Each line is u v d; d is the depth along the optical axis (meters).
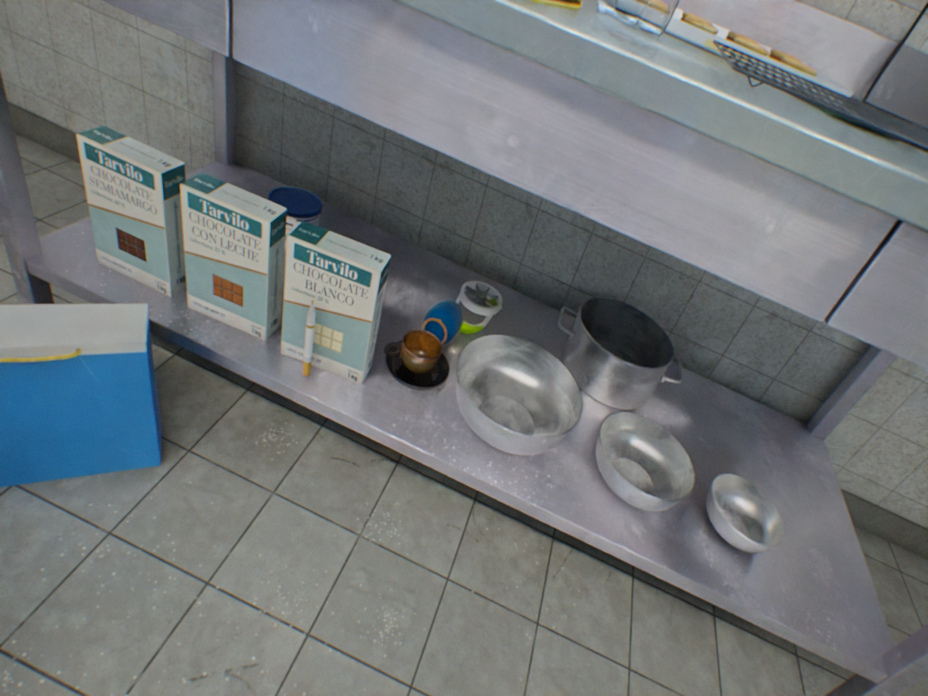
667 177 0.625
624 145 0.621
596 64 0.558
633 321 1.363
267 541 1.021
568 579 1.158
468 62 0.625
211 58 1.426
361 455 1.230
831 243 0.611
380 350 1.134
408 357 1.067
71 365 0.866
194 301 1.043
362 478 1.186
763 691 1.105
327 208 1.492
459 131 0.667
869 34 1.014
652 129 0.605
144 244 1.011
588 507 0.994
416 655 0.954
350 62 0.662
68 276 1.021
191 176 1.402
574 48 0.556
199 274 1.006
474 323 1.307
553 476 1.023
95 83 1.564
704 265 0.663
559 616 1.090
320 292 0.948
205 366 1.280
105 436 0.973
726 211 0.626
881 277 0.612
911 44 1.018
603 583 1.177
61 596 0.858
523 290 1.505
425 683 0.926
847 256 0.613
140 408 0.968
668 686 1.052
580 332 1.223
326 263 0.914
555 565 1.173
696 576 0.954
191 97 1.499
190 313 1.046
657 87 0.552
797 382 1.412
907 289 0.610
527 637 1.038
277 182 1.513
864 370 1.278
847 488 1.526
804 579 1.026
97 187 0.975
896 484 1.477
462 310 1.331
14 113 1.693
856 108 0.669
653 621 1.146
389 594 1.018
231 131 1.461
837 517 1.189
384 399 1.036
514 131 0.648
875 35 1.012
